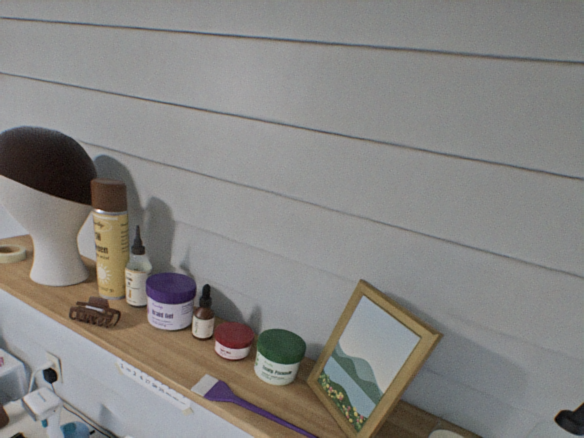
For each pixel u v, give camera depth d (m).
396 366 0.440
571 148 0.377
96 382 1.139
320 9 0.444
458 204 0.450
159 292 0.609
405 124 0.444
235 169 0.589
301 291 0.617
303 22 0.458
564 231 0.408
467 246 0.467
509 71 0.383
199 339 0.643
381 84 0.444
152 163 0.682
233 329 0.621
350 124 0.475
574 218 0.400
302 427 0.500
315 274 0.595
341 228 0.541
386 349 0.456
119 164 0.724
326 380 0.550
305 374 0.609
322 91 0.480
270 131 0.541
